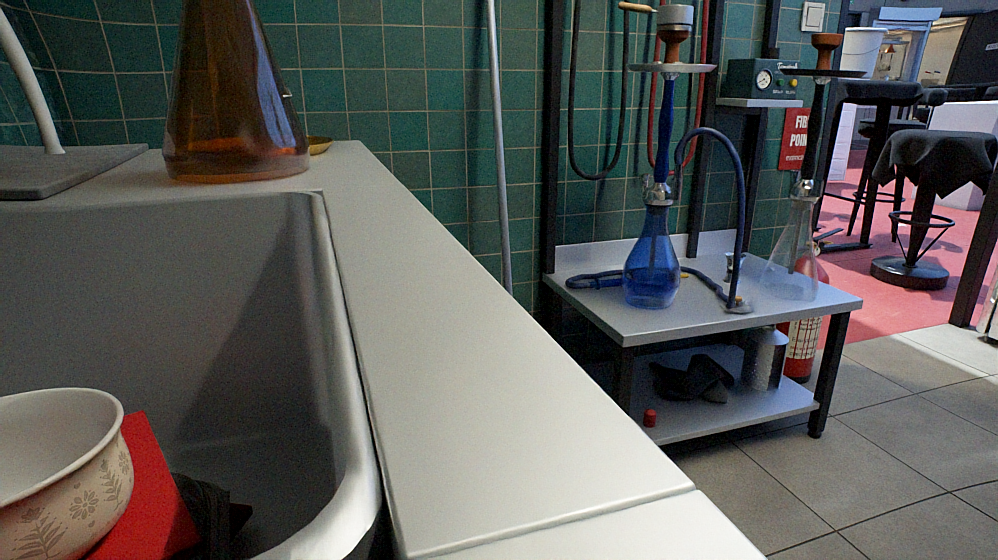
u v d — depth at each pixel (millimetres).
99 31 1210
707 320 1409
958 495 1469
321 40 1361
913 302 2782
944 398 1928
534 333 241
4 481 363
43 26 1185
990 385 2013
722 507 1443
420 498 146
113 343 524
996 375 2084
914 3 8630
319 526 137
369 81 1427
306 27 1341
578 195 1719
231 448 580
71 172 587
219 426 583
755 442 1703
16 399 360
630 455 163
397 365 214
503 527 137
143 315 525
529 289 1770
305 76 1376
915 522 1377
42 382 514
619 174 1741
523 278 1750
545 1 1502
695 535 135
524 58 1533
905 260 3198
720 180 1870
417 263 332
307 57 1363
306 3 1324
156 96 1283
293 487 526
